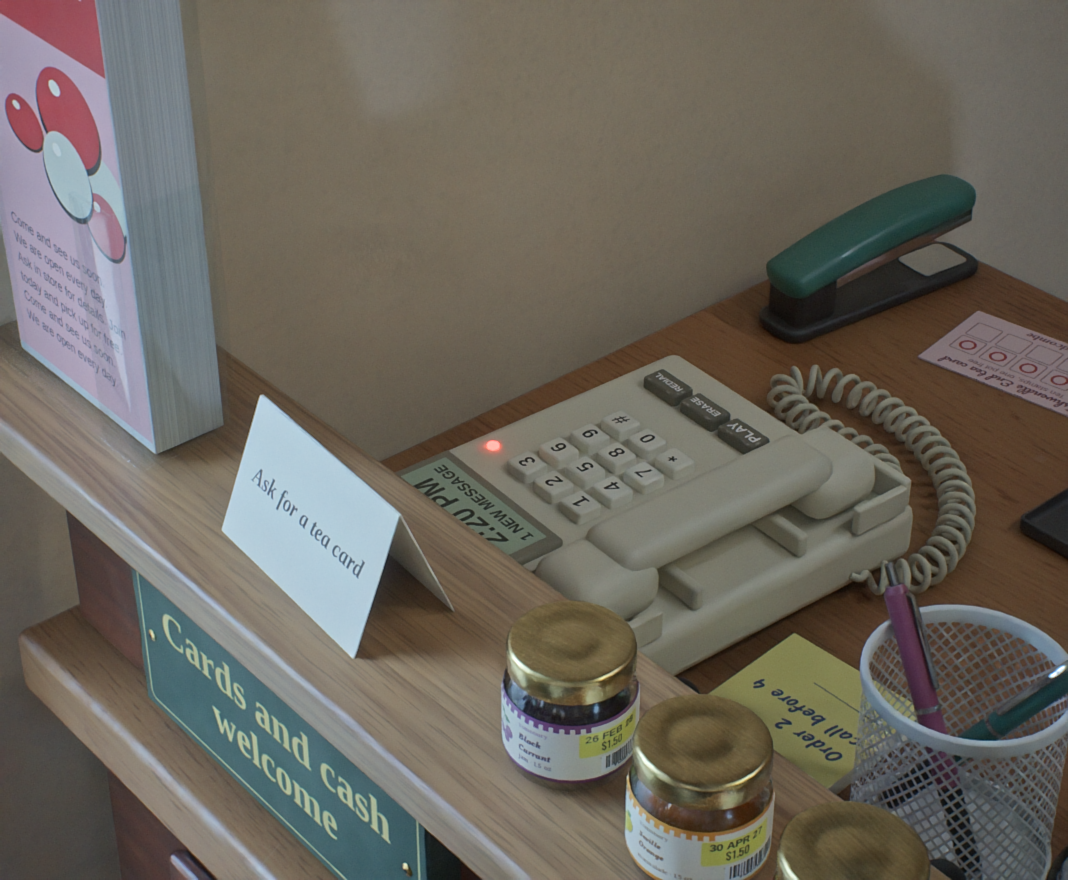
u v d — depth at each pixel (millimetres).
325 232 1057
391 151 1063
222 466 801
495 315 1168
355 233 1071
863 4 1266
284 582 738
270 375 1075
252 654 719
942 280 1236
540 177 1144
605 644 645
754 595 953
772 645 972
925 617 841
